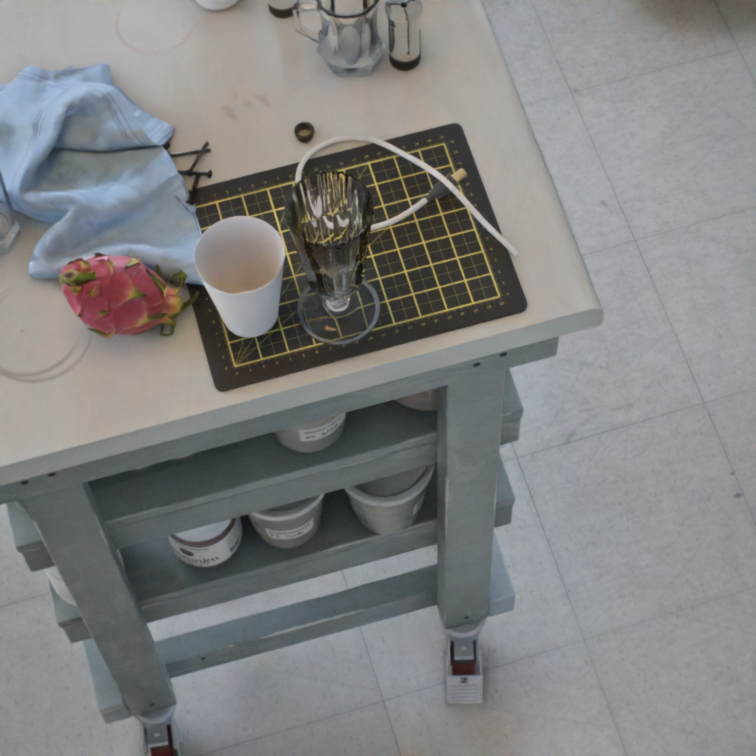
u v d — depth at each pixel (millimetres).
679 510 2797
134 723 2672
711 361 2908
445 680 2688
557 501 2810
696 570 2752
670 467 2829
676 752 2629
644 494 2810
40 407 1712
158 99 1864
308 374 1719
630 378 2899
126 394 1715
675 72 3159
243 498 2107
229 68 1878
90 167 1816
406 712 2668
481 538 2315
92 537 1992
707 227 3018
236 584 2327
